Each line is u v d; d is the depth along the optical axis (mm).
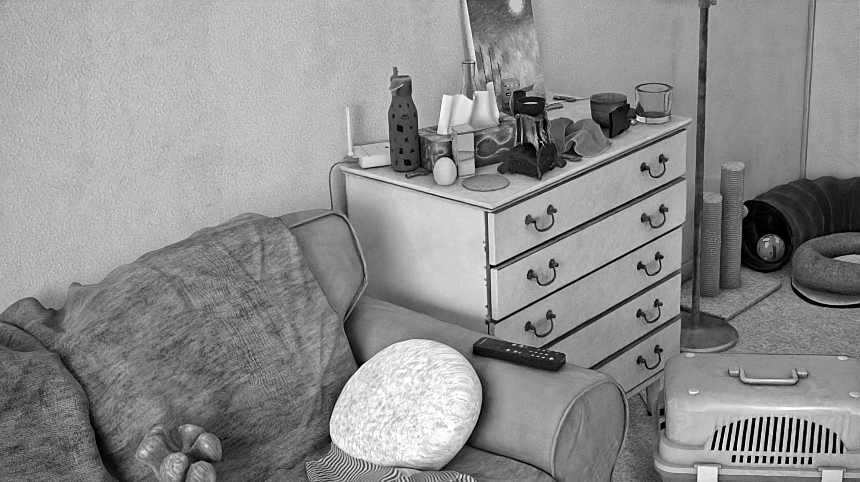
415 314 2845
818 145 4797
